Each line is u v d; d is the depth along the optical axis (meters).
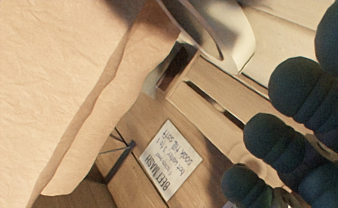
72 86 0.253
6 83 0.245
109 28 0.240
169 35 0.356
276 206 0.075
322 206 0.067
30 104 0.255
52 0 0.229
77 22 0.236
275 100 0.057
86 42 0.241
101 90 0.294
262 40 0.192
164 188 0.625
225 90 0.324
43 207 0.523
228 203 0.510
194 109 0.351
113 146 0.805
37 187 0.304
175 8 0.228
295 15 0.133
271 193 0.078
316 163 0.068
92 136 0.372
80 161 0.393
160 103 0.710
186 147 0.610
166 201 0.612
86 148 0.381
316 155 0.067
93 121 0.351
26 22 0.228
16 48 0.235
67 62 0.245
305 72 0.051
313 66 0.052
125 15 0.235
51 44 0.237
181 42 0.478
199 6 0.165
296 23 0.144
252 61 0.253
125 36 0.249
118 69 0.319
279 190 0.081
